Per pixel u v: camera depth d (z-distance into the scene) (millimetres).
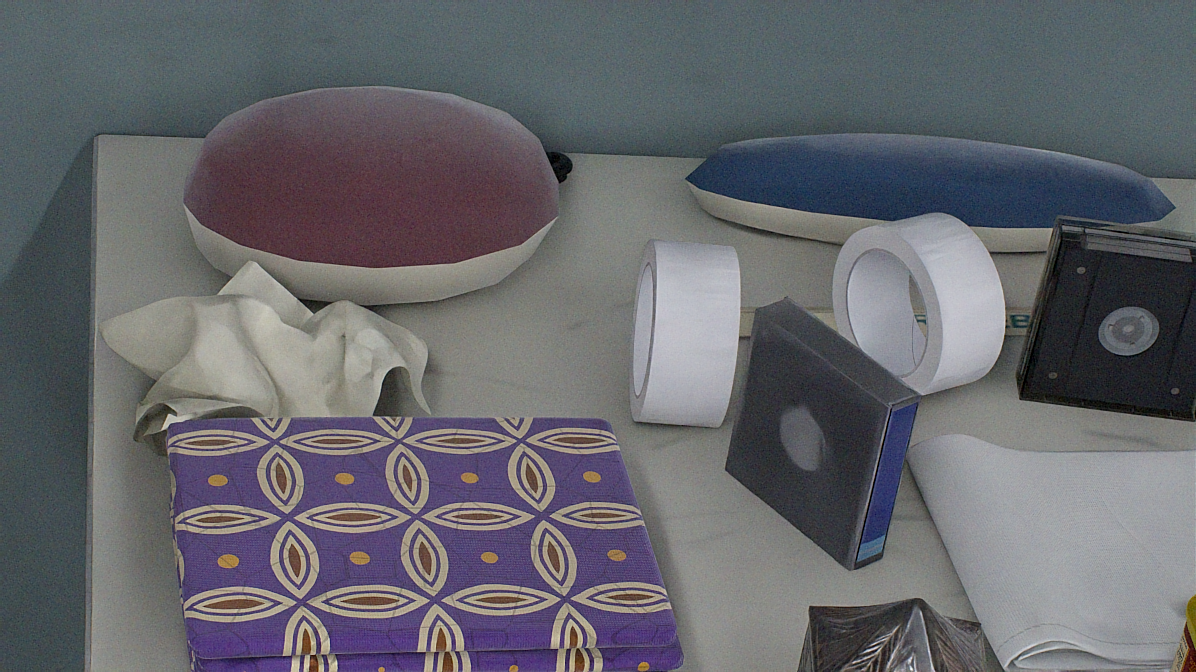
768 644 1458
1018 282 1805
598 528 1430
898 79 1887
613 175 1852
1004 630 1465
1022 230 1802
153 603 1419
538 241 1704
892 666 1333
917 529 1562
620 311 1712
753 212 1787
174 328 1522
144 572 1439
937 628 1342
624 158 1873
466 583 1378
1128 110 1929
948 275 1611
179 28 1785
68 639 2059
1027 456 1622
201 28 1787
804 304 1747
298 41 1803
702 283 1556
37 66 1785
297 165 1623
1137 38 1897
